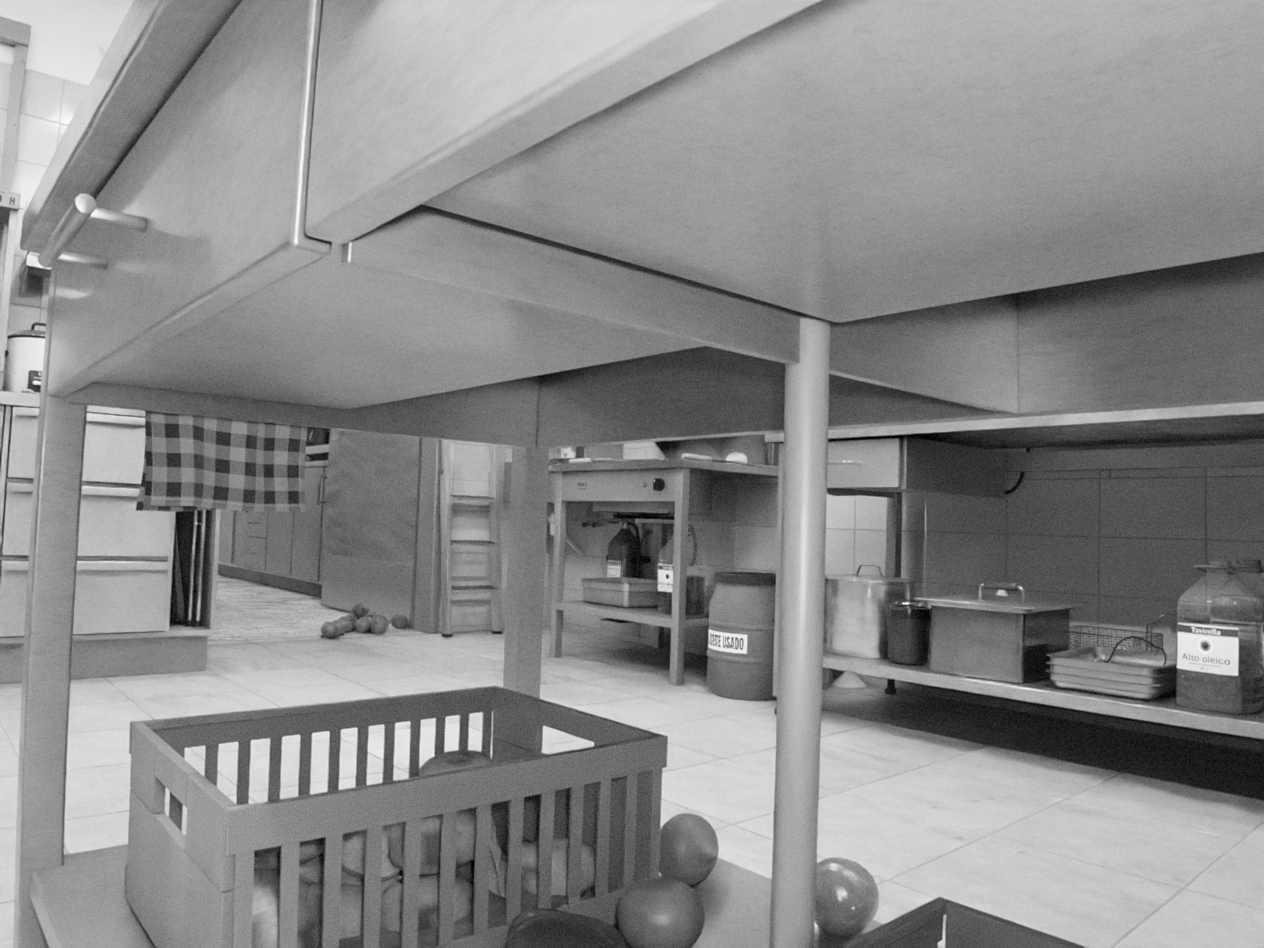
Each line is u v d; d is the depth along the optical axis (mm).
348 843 779
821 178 306
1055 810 1802
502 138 246
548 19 220
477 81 245
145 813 739
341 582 5076
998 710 2835
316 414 1048
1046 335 721
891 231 358
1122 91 234
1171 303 649
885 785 1967
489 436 1206
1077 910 1310
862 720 2644
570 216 354
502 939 710
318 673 3102
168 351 686
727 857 1511
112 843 1440
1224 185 293
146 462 1007
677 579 3150
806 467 536
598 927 633
